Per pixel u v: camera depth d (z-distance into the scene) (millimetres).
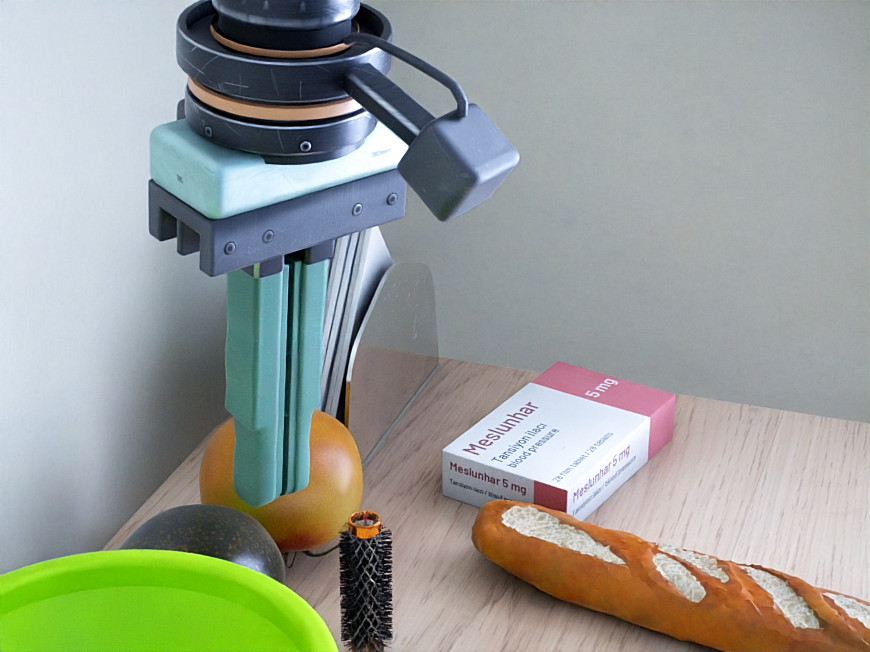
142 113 800
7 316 715
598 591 725
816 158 915
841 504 810
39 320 739
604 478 807
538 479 785
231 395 640
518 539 744
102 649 591
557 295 998
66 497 783
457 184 528
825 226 929
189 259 869
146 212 818
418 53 965
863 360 953
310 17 554
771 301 957
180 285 863
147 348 839
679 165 942
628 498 817
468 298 1018
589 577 726
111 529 829
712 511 806
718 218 947
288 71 549
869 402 962
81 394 783
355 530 678
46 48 713
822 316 950
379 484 828
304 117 562
